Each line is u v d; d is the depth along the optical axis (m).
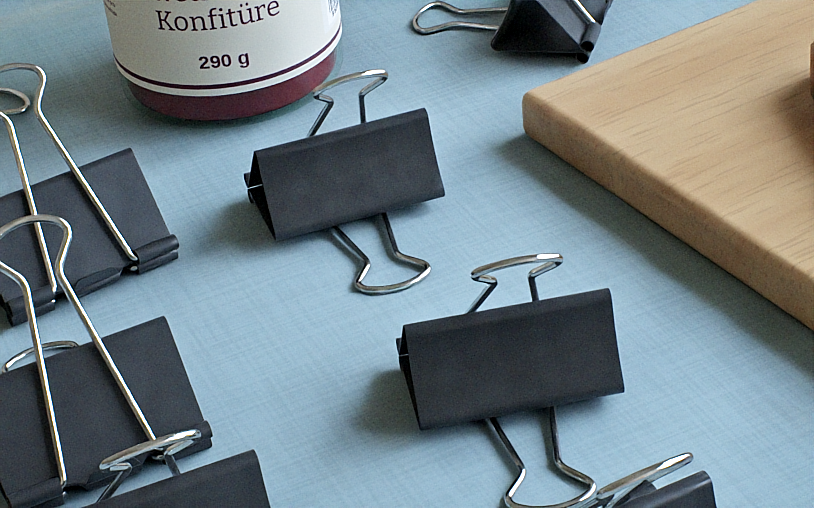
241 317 0.518
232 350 0.506
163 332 0.472
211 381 0.495
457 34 0.645
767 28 0.594
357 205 0.545
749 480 0.444
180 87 0.595
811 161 0.527
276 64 0.594
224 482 0.422
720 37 0.592
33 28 0.680
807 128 0.542
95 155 0.600
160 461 0.470
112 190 0.539
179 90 0.595
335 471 0.461
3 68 0.534
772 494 0.439
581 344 0.466
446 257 0.533
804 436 0.455
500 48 0.626
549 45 0.623
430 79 0.621
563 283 0.517
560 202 0.551
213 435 0.477
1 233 0.463
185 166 0.589
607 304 0.464
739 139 0.540
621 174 0.540
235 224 0.558
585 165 0.556
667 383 0.477
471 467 0.457
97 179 0.538
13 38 0.675
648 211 0.534
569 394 0.466
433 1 0.668
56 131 0.615
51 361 0.463
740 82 0.567
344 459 0.464
